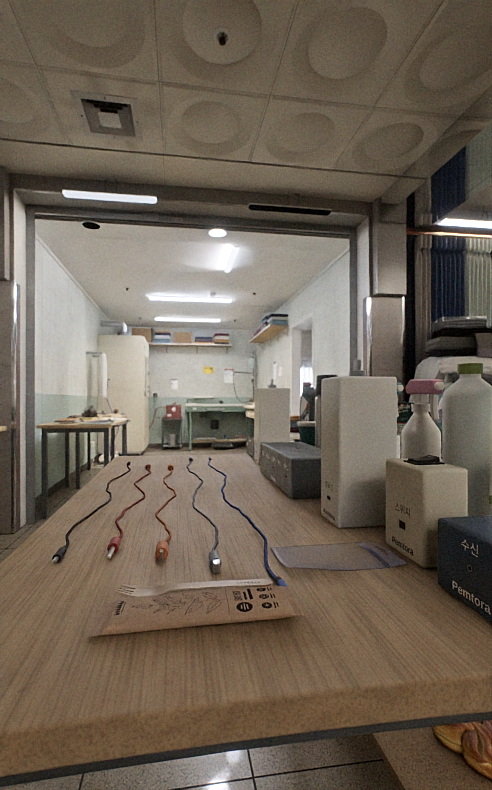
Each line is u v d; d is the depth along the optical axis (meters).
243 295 5.650
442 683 0.283
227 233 3.535
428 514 0.462
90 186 2.934
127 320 7.405
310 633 0.337
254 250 3.941
